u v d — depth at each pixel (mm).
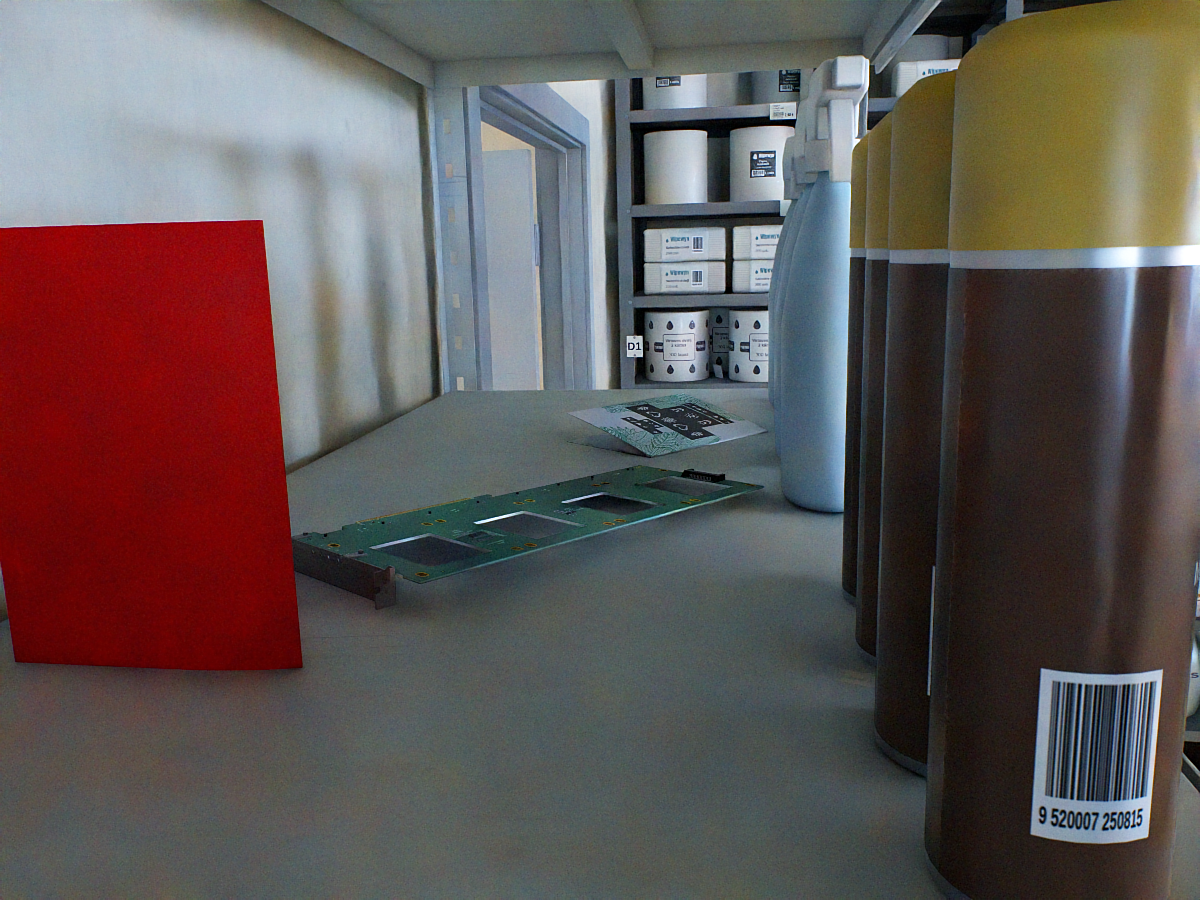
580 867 270
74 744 348
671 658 405
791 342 612
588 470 754
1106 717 221
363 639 435
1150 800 227
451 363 1206
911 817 290
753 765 321
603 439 872
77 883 270
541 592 488
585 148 2363
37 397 393
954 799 245
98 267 378
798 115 732
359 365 964
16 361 391
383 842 284
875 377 370
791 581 494
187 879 270
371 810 301
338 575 500
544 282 2434
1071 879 229
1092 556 214
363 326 974
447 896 260
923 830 283
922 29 3006
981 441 225
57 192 534
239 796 311
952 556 238
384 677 395
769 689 375
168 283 375
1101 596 216
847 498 452
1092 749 223
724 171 3176
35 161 517
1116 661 218
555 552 552
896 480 303
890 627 313
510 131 1997
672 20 961
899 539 304
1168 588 217
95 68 566
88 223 559
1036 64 203
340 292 917
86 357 386
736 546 554
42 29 523
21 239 381
